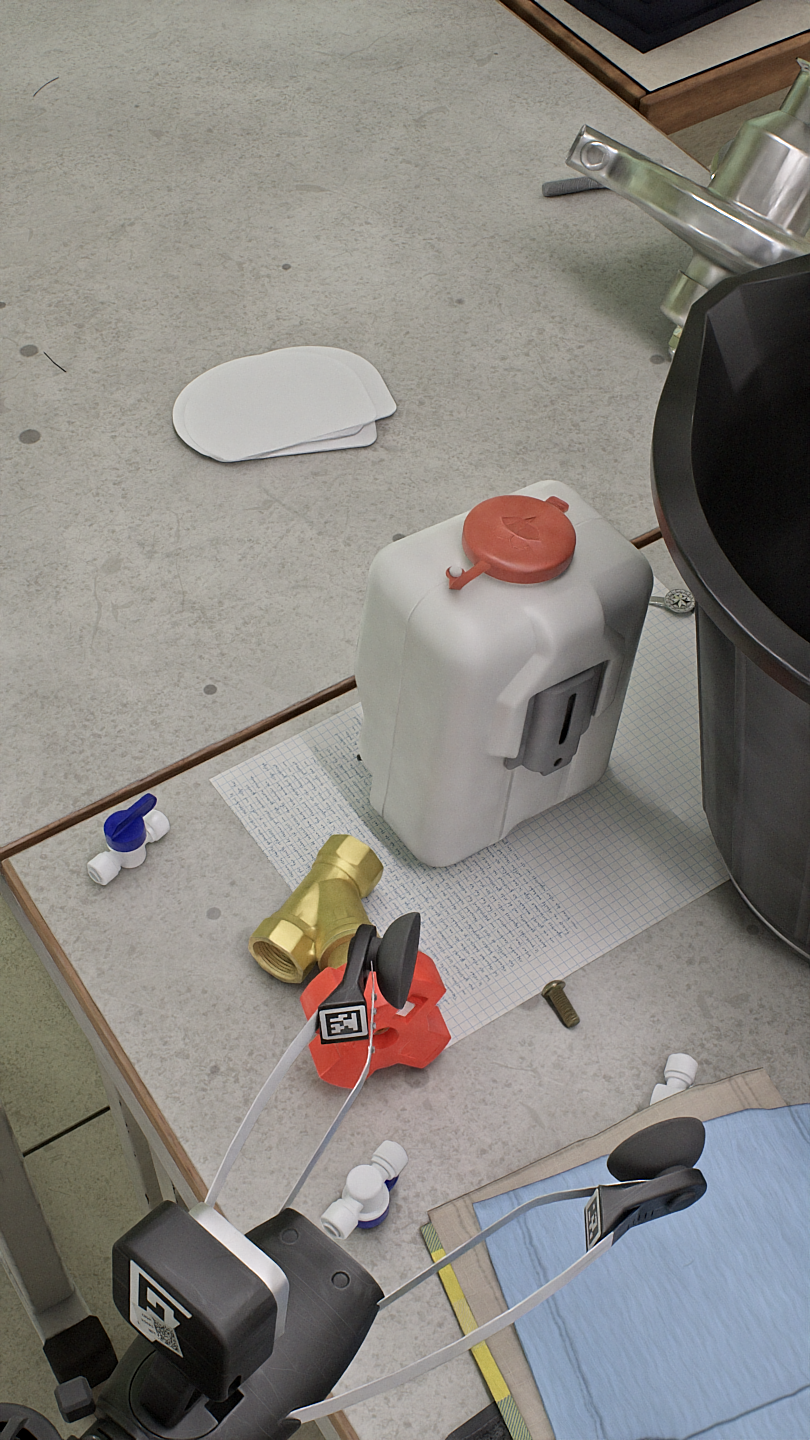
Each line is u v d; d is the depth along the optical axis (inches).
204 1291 22.99
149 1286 23.38
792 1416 31.26
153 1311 23.71
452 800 36.60
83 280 51.22
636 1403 31.43
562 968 37.37
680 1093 34.38
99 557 44.65
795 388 35.74
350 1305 25.97
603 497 45.70
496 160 54.44
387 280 51.05
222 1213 34.27
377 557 35.18
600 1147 34.51
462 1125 35.26
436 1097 35.63
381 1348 32.63
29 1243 57.09
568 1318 32.40
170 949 37.77
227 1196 34.43
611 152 46.19
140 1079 36.00
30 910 38.49
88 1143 67.30
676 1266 32.92
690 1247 33.15
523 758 36.65
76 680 42.25
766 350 34.97
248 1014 36.81
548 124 55.54
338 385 47.92
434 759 35.92
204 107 56.31
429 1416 31.88
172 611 43.53
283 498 45.82
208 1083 35.88
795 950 37.10
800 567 39.25
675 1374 31.73
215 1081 35.91
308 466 46.52
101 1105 68.22
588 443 46.91
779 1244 33.15
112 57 58.06
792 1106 34.82
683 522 30.45
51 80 57.25
